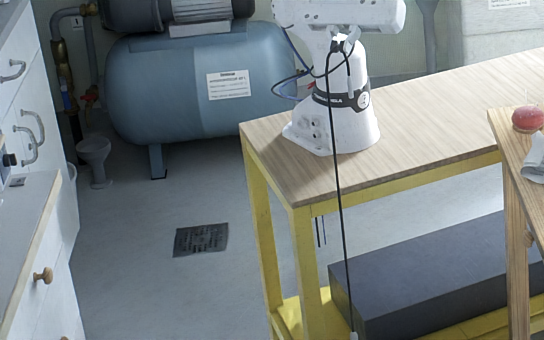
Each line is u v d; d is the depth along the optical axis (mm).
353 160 2285
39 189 2150
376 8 1837
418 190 3388
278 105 3464
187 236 3208
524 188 1997
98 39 3716
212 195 3416
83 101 3794
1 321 1768
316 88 2303
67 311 2261
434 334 2517
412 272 2577
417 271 2580
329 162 2282
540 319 2568
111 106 3393
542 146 2048
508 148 2138
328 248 3117
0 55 2493
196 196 3415
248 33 3486
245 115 3451
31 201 2109
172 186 3478
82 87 3774
